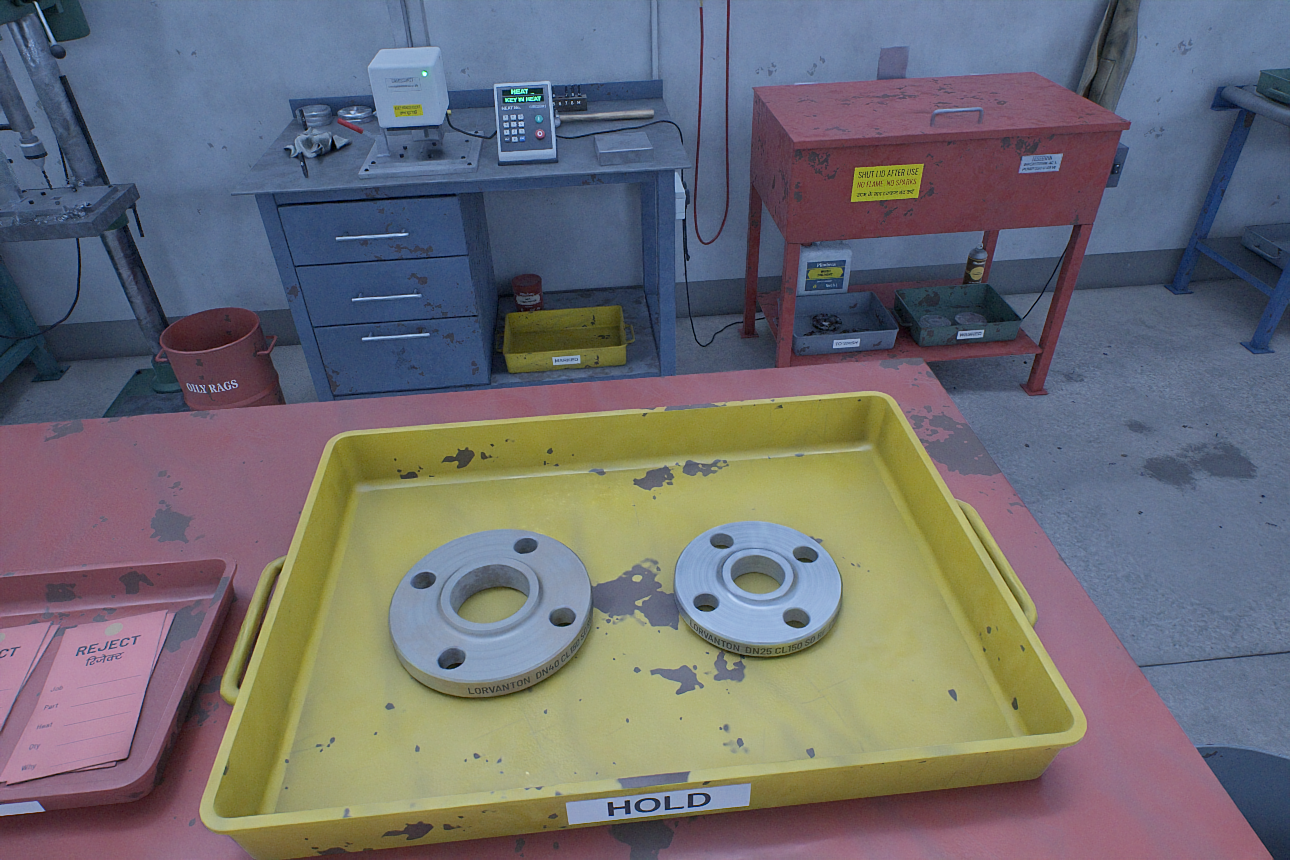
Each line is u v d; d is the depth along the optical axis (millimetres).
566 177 2335
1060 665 497
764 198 2723
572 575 537
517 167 2321
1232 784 1195
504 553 555
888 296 3149
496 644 494
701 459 656
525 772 446
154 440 706
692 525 597
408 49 2282
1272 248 3127
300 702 485
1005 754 411
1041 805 428
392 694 488
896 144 2333
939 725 462
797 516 602
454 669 480
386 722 473
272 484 654
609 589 550
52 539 610
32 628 534
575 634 499
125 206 2478
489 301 2892
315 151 2423
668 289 2565
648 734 462
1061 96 2573
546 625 505
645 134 2400
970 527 522
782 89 2725
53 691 494
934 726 462
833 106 2553
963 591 522
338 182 2263
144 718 480
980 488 627
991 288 3013
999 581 485
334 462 607
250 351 2561
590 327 2981
